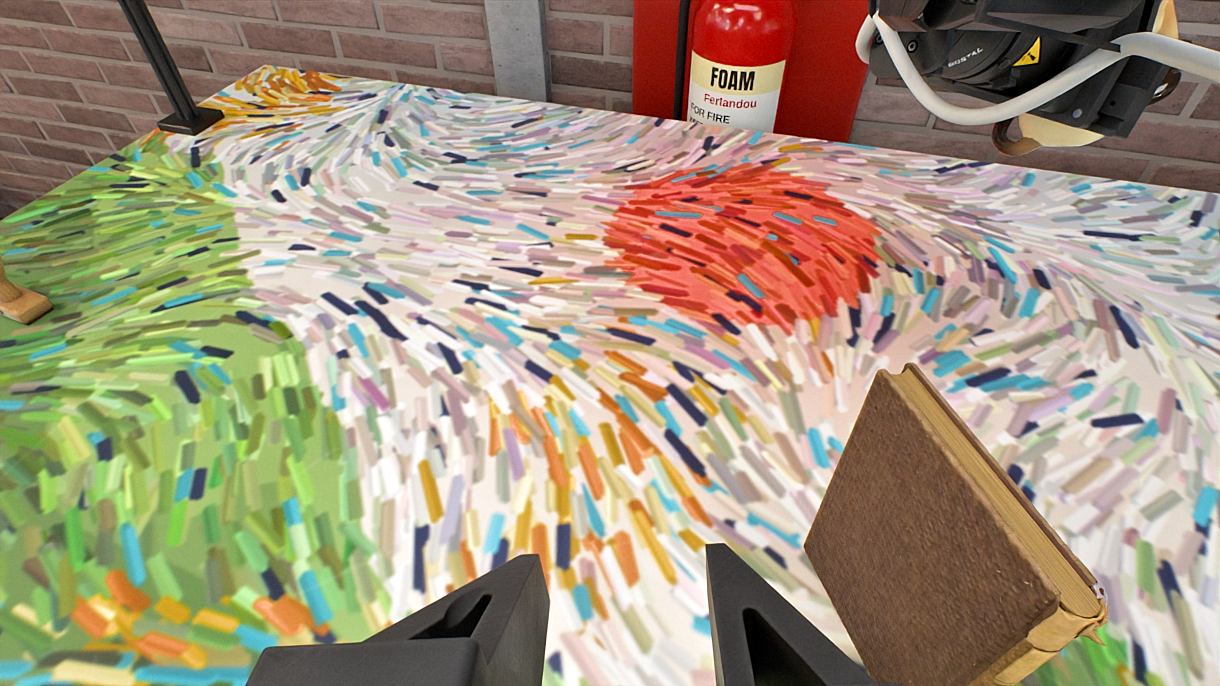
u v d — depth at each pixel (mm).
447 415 534
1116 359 573
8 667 397
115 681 391
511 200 760
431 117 911
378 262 679
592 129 883
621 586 430
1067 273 659
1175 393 545
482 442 514
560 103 1201
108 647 405
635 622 414
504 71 1163
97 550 451
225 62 1351
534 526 462
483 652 97
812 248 691
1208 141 951
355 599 425
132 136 1591
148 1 1301
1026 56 335
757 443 512
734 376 562
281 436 520
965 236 704
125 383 561
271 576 437
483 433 520
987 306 624
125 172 811
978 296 634
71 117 1600
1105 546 448
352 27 1216
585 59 1131
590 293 641
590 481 488
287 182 792
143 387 558
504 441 515
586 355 581
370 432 522
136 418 534
